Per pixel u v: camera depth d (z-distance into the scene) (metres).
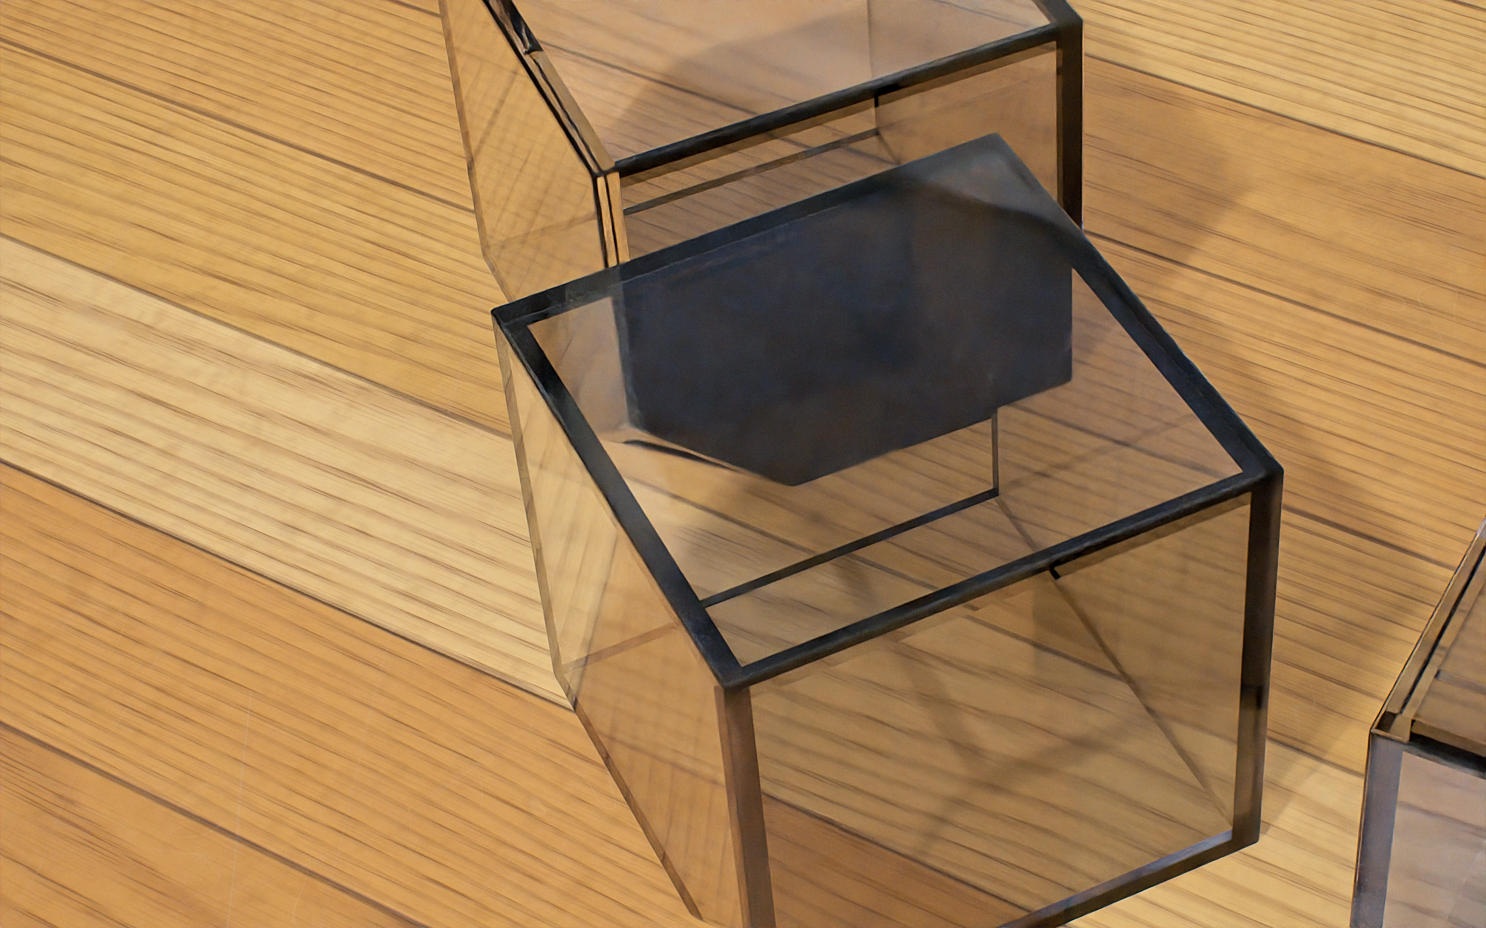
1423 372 0.679
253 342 0.712
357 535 0.667
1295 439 0.668
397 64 0.779
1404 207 0.717
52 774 0.627
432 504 0.672
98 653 0.649
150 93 0.778
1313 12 0.769
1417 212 0.715
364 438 0.687
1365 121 0.739
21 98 0.780
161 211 0.746
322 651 0.645
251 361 0.707
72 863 0.611
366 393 0.697
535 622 0.646
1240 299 0.699
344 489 0.677
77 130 0.770
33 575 0.665
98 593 0.660
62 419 0.698
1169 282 0.705
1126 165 0.734
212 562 0.664
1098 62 0.761
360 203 0.743
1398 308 0.694
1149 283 0.705
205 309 0.721
